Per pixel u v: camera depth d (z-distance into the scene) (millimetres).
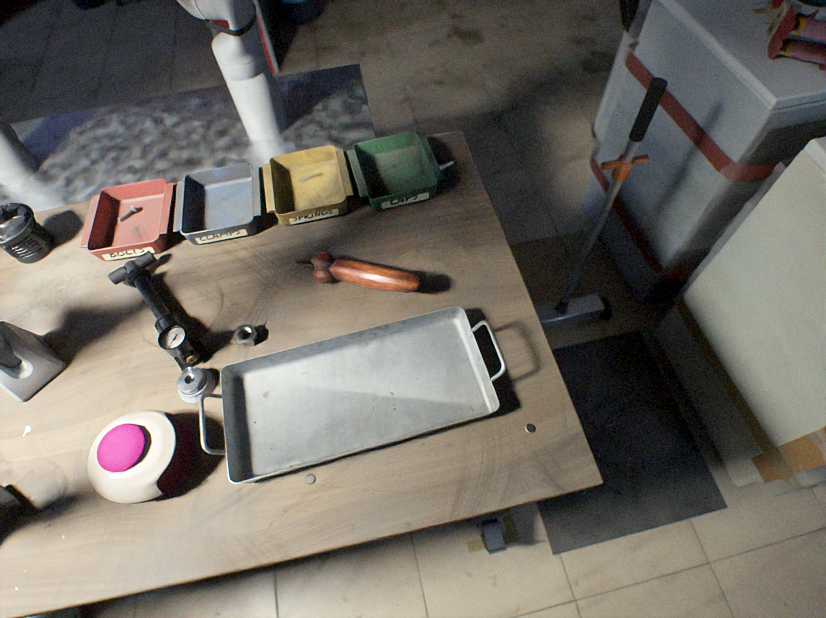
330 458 599
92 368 707
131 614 1287
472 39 2578
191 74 2533
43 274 801
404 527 581
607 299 1629
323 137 1018
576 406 1525
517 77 2392
